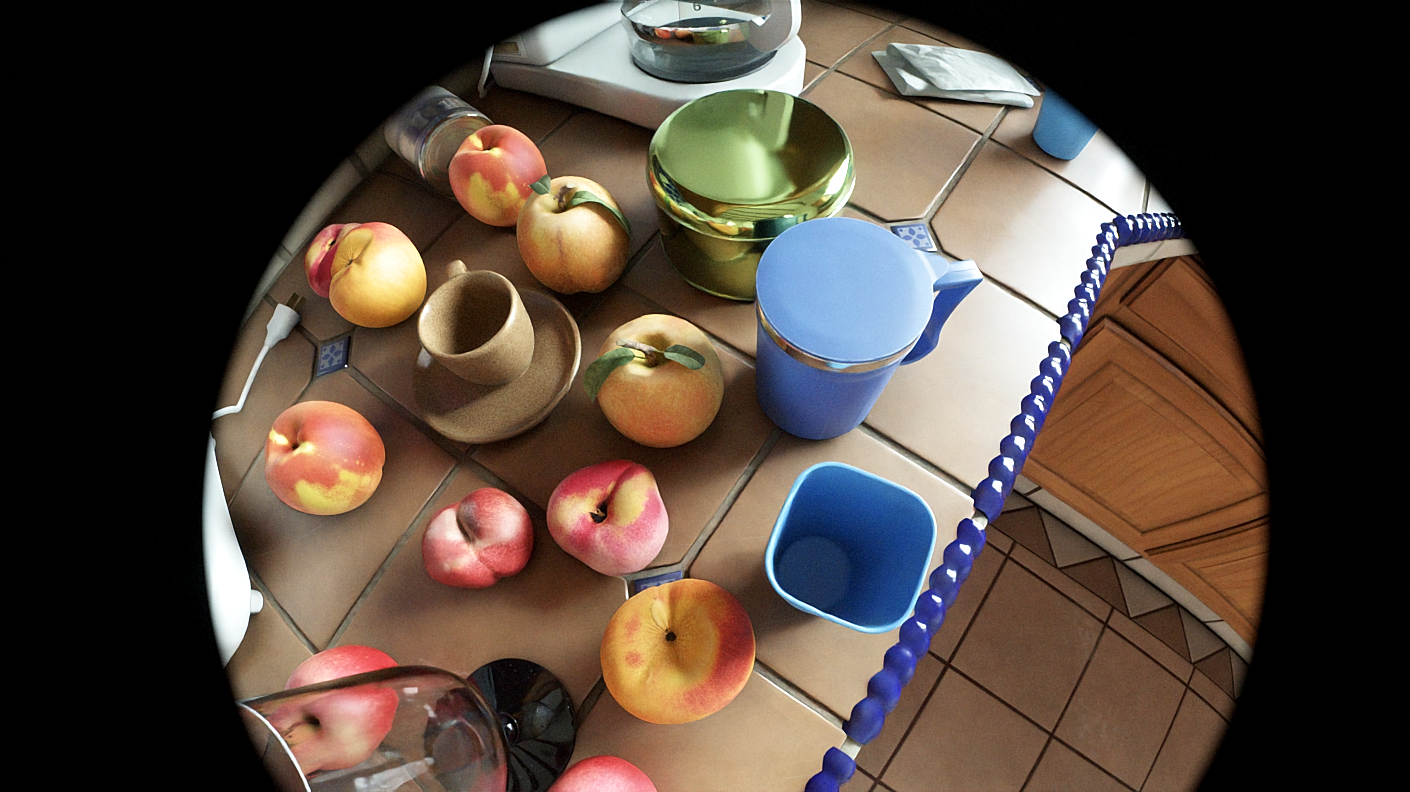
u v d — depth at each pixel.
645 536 0.255
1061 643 1.152
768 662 0.273
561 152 0.372
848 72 0.397
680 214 0.272
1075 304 0.327
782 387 0.253
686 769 0.259
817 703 0.269
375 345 0.328
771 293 0.213
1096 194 0.361
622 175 0.363
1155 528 0.967
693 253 0.300
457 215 0.358
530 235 0.275
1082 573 1.194
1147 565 1.131
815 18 0.427
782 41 0.285
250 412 0.319
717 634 0.215
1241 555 0.821
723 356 0.320
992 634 1.161
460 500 0.273
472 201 0.306
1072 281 0.336
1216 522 0.811
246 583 0.262
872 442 0.304
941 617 0.278
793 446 0.304
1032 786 1.071
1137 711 1.104
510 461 0.304
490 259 0.344
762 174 0.264
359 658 0.229
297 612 0.281
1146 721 1.097
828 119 0.277
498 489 0.275
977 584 1.191
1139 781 1.060
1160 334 0.625
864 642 0.275
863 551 0.261
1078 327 0.323
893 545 0.225
